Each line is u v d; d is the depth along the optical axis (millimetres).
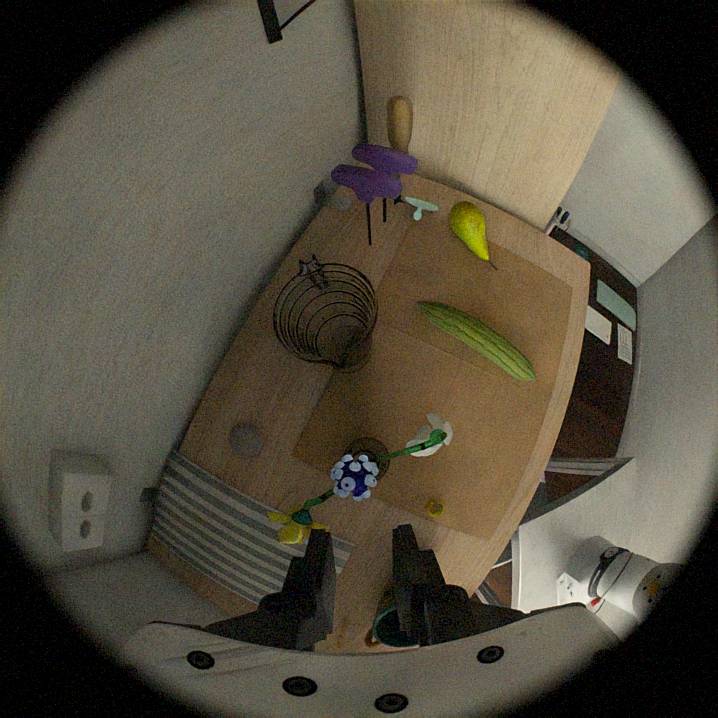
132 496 327
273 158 332
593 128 199
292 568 87
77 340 187
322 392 407
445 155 445
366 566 340
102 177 137
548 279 421
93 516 201
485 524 338
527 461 355
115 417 269
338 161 480
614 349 1203
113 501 283
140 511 353
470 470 361
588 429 1121
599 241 1272
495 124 323
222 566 342
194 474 385
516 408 376
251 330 438
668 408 723
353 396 399
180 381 376
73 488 169
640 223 886
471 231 407
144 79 97
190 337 363
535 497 861
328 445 385
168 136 175
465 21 144
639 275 1187
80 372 201
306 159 396
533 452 360
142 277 245
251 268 424
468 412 381
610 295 1246
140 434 323
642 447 847
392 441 380
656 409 831
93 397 227
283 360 422
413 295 429
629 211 897
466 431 375
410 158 301
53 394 166
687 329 657
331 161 460
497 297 419
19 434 114
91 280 182
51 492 150
